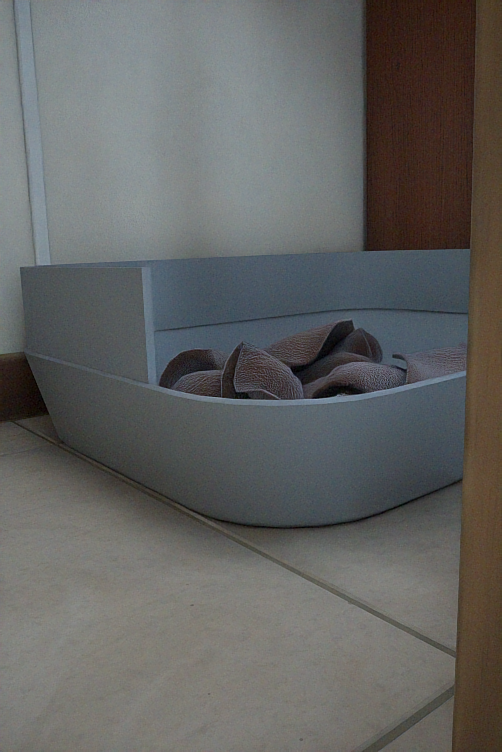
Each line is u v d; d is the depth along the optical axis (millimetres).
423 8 874
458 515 428
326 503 402
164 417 421
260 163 879
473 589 124
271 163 891
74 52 704
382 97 948
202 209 832
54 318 537
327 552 383
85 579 360
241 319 832
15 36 664
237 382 563
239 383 562
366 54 959
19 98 675
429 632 300
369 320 935
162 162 788
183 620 317
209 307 799
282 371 580
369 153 982
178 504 463
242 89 845
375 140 970
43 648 298
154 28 758
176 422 411
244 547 393
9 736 243
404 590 338
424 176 913
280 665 280
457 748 132
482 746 127
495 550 119
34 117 679
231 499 410
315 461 386
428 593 334
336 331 827
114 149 748
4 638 306
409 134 922
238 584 350
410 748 231
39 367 578
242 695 262
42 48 682
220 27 812
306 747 233
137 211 776
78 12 700
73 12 697
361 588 341
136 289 424
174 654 291
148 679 274
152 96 768
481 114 108
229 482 404
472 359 117
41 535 419
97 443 534
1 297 691
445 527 410
